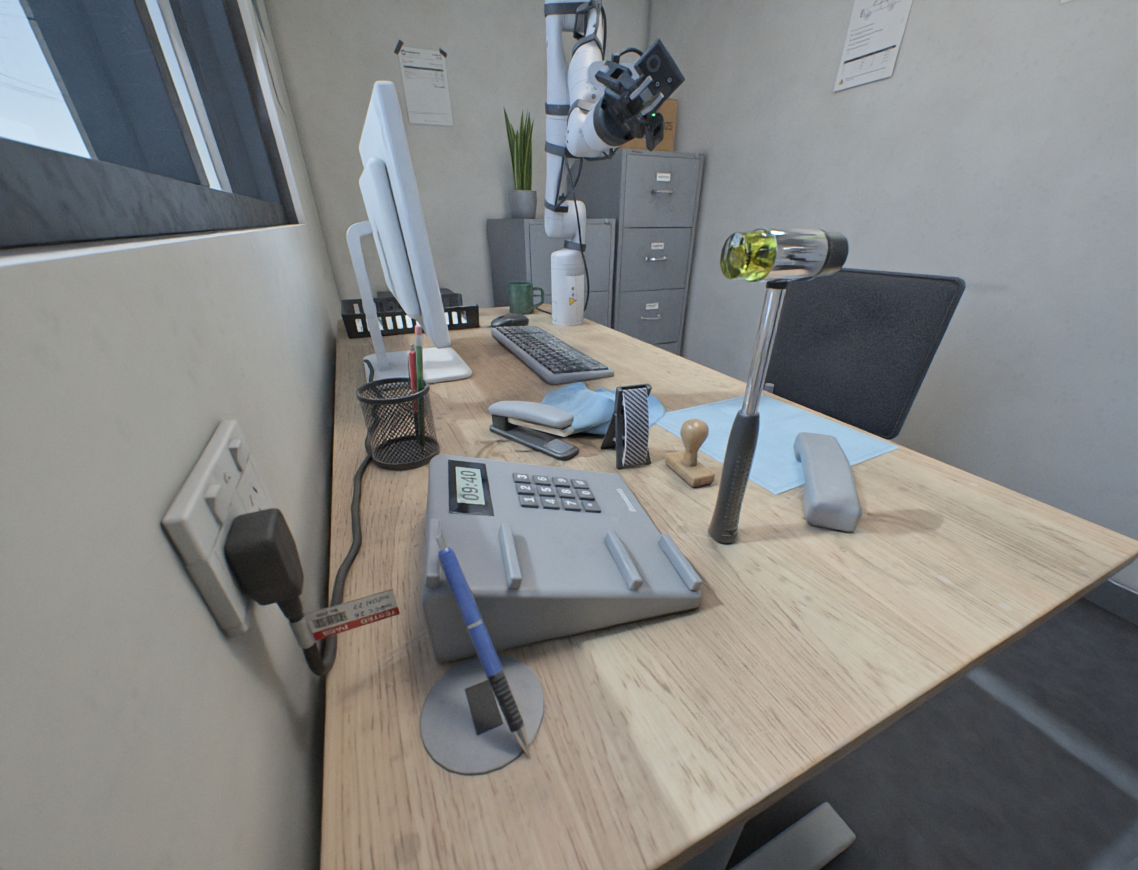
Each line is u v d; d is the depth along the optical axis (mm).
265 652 258
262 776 218
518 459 560
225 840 175
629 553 357
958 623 333
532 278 2097
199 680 183
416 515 453
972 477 523
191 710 172
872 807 818
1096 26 1047
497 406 605
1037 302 1237
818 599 354
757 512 459
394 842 215
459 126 2227
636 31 2365
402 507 466
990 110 1242
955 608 346
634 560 350
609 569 331
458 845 214
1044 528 437
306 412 576
